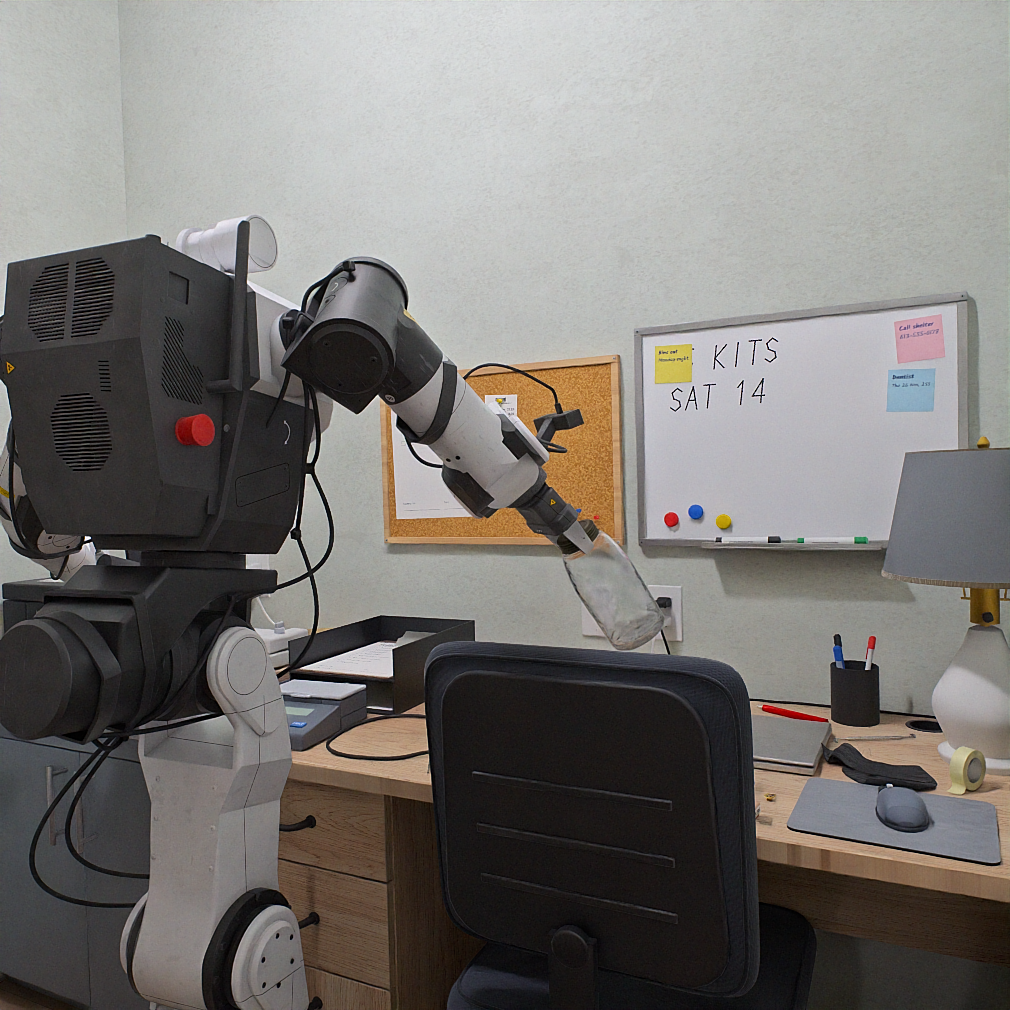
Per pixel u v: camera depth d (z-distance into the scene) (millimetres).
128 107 2307
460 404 945
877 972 1533
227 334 881
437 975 1391
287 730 1000
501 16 1791
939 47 1427
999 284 1402
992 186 1401
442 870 1112
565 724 976
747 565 1607
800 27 1525
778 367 1555
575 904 1007
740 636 1619
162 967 921
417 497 1921
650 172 1660
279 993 948
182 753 971
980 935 1349
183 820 946
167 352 805
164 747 989
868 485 1495
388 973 1266
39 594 1896
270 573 994
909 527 1192
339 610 2052
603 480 1719
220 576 915
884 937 1414
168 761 962
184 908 932
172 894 943
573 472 1748
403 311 906
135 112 2296
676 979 962
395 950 1283
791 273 1549
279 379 906
